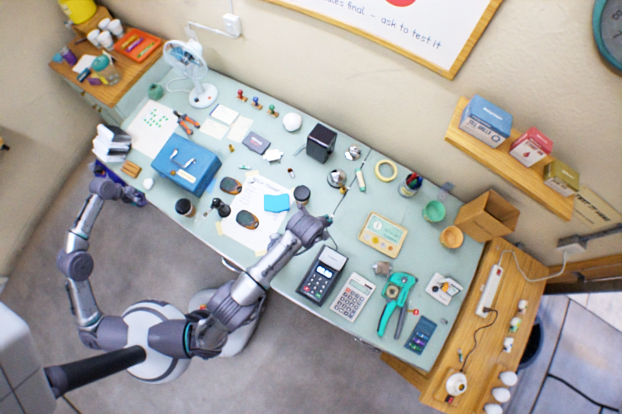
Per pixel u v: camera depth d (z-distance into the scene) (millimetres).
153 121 1238
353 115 1111
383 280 1039
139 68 1233
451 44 601
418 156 1099
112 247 1771
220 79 1327
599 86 436
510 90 610
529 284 1053
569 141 599
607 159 549
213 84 1316
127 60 1255
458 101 731
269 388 1527
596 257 863
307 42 883
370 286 1003
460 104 714
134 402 1430
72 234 578
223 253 1056
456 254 1076
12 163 1389
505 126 609
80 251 590
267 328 1654
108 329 624
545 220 916
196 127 1213
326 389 1535
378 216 1114
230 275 1754
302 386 1539
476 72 633
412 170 1209
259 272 530
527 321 998
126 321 650
